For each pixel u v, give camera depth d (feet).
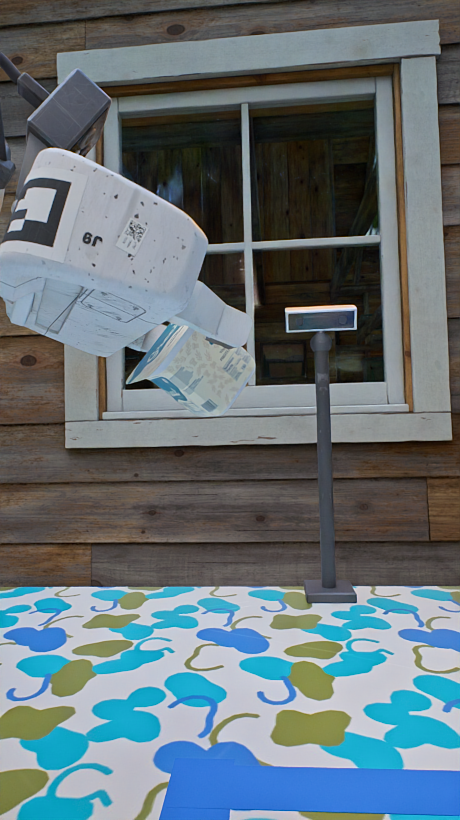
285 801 0.987
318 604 2.085
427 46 4.542
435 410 4.415
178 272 0.678
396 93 4.623
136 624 1.916
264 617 1.956
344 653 1.629
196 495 4.643
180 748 1.162
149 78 4.759
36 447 4.788
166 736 1.209
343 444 4.547
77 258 0.642
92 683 1.473
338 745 1.159
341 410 4.487
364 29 4.596
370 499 4.508
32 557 4.748
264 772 1.072
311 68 4.678
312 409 4.509
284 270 15.216
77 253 0.642
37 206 0.645
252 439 4.539
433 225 4.484
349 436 4.468
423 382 4.434
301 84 4.755
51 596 2.270
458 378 4.481
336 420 4.484
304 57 4.632
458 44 4.622
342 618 1.927
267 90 4.780
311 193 15.245
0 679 1.510
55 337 1.192
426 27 4.550
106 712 1.319
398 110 4.615
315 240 4.695
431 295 4.460
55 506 4.747
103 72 4.790
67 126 0.883
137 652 1.673
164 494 4.669
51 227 0.639
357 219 10.104
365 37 4.593
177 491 4.661
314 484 4.561
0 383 4.840
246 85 4.794
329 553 2.166
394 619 1.904
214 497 4.627
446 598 2.120
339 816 0.948
